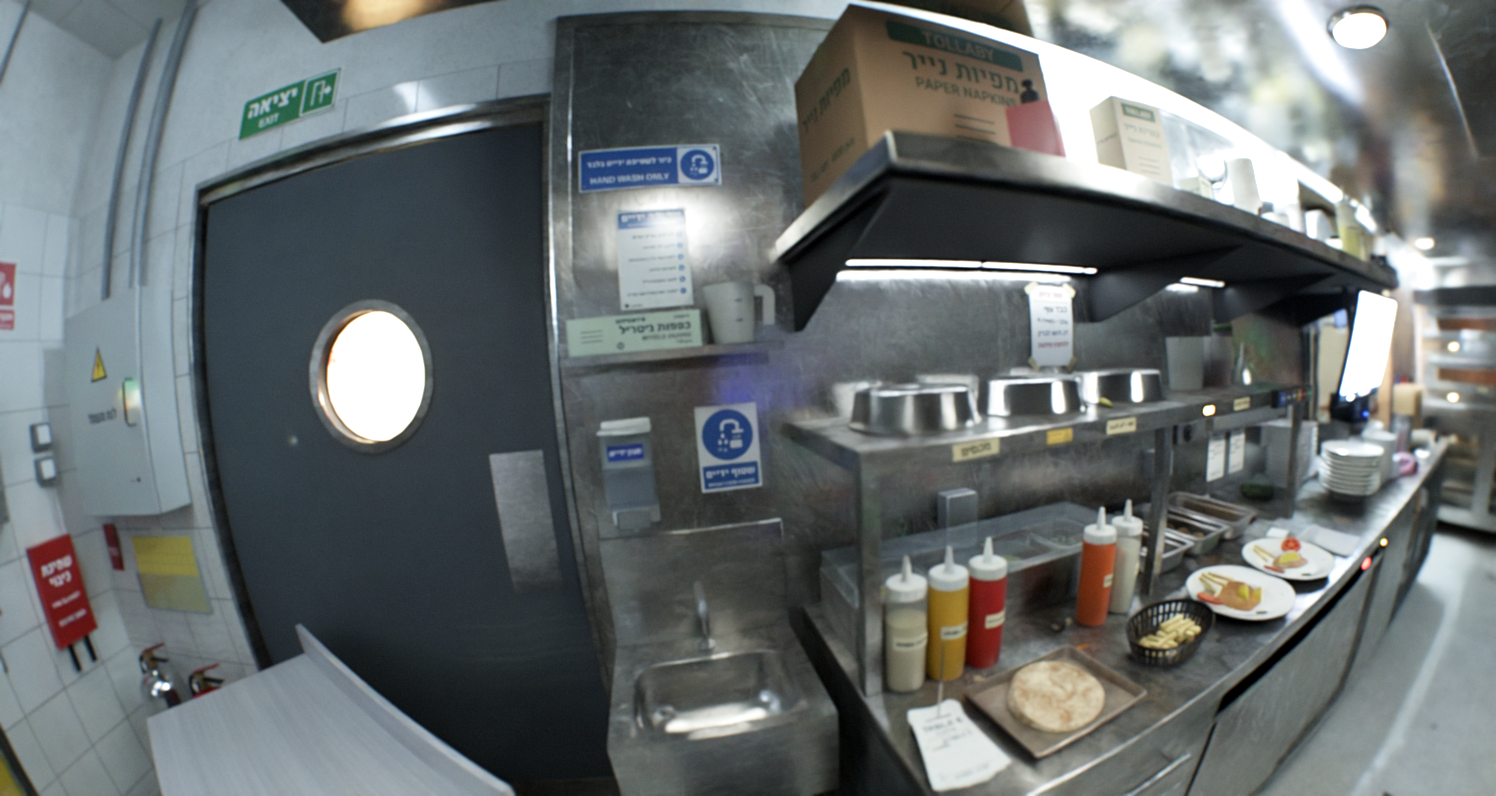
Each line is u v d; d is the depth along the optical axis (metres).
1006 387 0.953
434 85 0.864
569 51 0.924
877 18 0.681
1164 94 1.304
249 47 0.694
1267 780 0.839
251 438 0.859
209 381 0.812
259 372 0.853
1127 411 0.873
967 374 1.198
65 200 0.471
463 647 1.025
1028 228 0.786
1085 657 0.757
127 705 0.605
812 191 0.934
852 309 1.120
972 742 0.616
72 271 0.565
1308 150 0.881
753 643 1.066
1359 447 1.113
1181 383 1.138
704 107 1.006
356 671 0.961
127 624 0.709
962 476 1.221
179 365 0.757
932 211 0.691
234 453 0.847
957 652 0.789
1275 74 0.606
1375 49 0.365
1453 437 1.609
